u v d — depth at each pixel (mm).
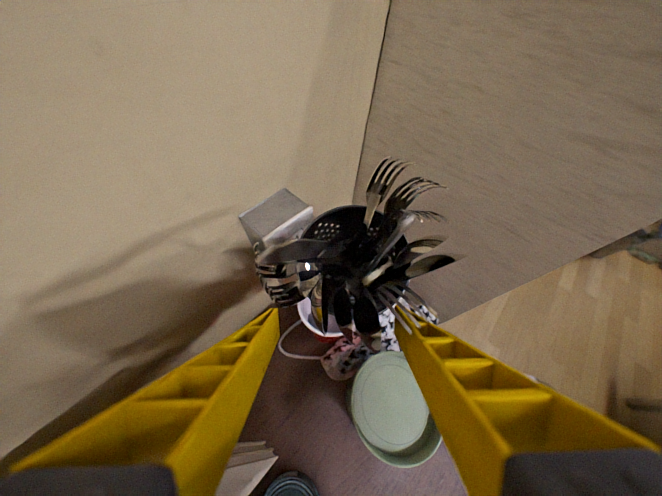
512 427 60
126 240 172
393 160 124
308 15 170
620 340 1409
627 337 1424
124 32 110
